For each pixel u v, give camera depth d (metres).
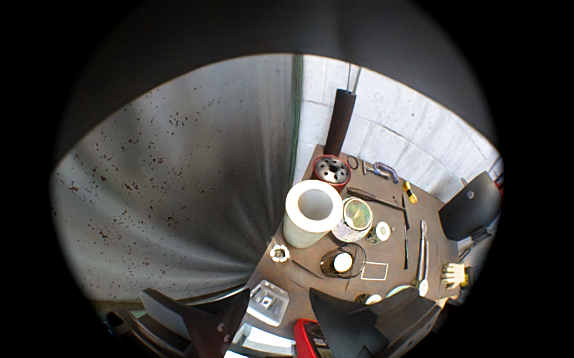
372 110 0.331
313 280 0.204
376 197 0.330
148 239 0.085
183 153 0.119
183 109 0.099
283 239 0.277
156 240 0.096
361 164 0.426
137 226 0.070
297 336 0.083
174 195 0.120
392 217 0.276
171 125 0.093
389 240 0.233
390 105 0.274
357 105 0.352
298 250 0.258
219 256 0.244
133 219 0.065
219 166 0.182
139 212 0.073
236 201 0.260
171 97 0.080
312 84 0.378
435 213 0.230
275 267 0.234
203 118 0.124
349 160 0.440
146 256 0.078
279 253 0.225
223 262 0.279
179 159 0.114
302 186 0.207
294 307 0.166
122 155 0.052
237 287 0.440
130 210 0.062
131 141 0.057
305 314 0.151
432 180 0.295
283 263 0.239
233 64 0.120
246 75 0.154
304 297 0.181
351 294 0.165
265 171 0.360
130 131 0.052
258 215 0.431
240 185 0.260
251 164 0.268
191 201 0.146
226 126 0.173
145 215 0.080
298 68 0.286
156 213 0.096
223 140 0.172
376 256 0.211
